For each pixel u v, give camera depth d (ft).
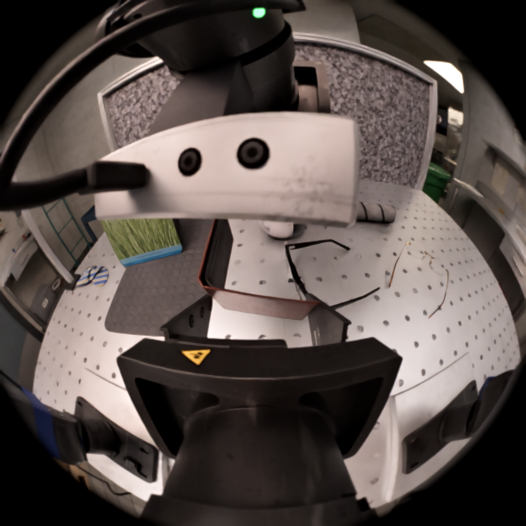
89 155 3.538
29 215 0.555
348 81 1.180
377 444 0.328
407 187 1.977
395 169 1.872
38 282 2.928
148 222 1.087
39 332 2.436
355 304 0.867
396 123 1.408
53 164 3.104
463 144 2.347
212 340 0.235
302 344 0.757
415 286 0.868
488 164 1.497
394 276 0.953
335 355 0.166
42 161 2.471
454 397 0.274
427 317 0.703
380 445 0.318
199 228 1.478
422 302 0.779
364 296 0.787
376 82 1.087
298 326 0.826
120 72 1.960
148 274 1.141
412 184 1.955
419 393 0.403
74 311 0.911
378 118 1.433
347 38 1.672
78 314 0.894
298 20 1.468
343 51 0.886
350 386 0.180
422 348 0.591
